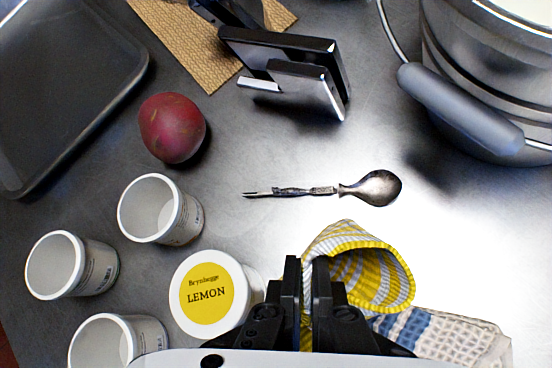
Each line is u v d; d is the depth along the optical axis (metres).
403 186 0.335
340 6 0.415
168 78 0.457
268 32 0.292
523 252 0.292
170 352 0.093
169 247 0.385
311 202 0.356
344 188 0.349
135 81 0.450
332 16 0.414
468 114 0.205
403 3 0.393
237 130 0.405
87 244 0.361
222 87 0.429
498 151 0.200
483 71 0.201
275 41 0.289
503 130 0.196
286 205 0.362
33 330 0.403
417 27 0.380
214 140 0.409
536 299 0.280
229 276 0.282
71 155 0.456
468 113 0.204
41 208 0.453
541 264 0.286
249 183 0.381
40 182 0.447
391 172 0.335
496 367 0.265
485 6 0.157
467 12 0.162
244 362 0.088
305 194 0.360
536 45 0.149
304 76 0.277
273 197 0.369
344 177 0.354
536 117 0.211
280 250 0.350
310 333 0.315
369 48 0.388
